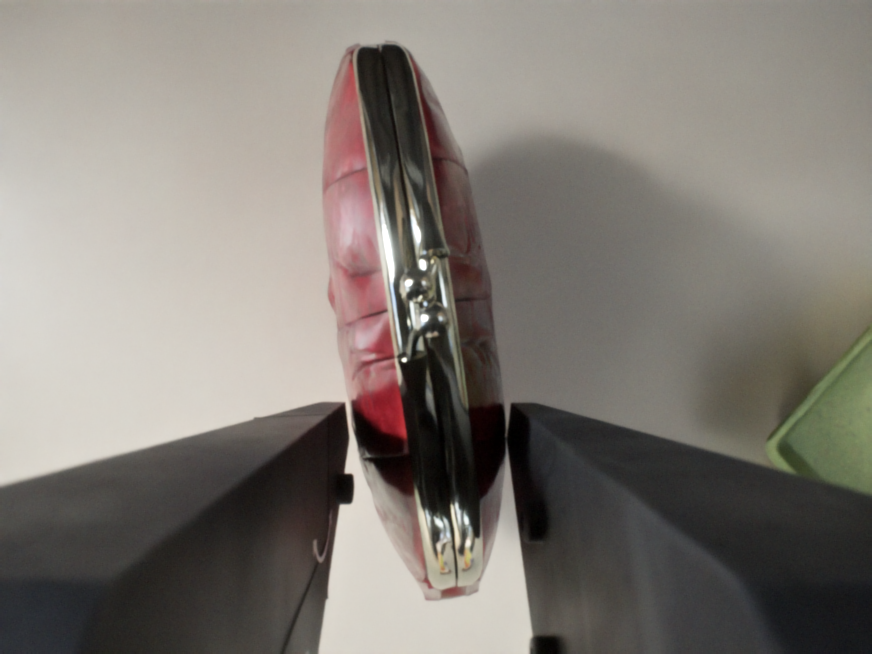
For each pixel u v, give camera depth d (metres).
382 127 0.093
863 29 0.195
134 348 0.178
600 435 0.080
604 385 0.186
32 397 0.175
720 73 0.191
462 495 0.093
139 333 0.178
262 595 0.060
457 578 0.109
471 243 0.106
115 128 0.179
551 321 0.186
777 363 0.190
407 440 0.092
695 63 0.191
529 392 0.185
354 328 0.105
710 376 0.188
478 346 0.102
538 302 0.186
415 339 0.085
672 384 0.188
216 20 0.182
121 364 0.177
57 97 0.178
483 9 0.187
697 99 0.190
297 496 0.076
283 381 0.180
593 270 0.187
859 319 0.192
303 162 0.182
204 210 0.180
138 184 0.179
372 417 0.103
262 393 0.180
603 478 0.056
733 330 0.189
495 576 0.183
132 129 0.179
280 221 0.181
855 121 0.194
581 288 0.187
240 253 0.180
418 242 0.087
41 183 0.177
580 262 0.187
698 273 0.189
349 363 0.110
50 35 0.178
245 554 0.054
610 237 0.188
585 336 0.186
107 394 0.177
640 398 0.187
